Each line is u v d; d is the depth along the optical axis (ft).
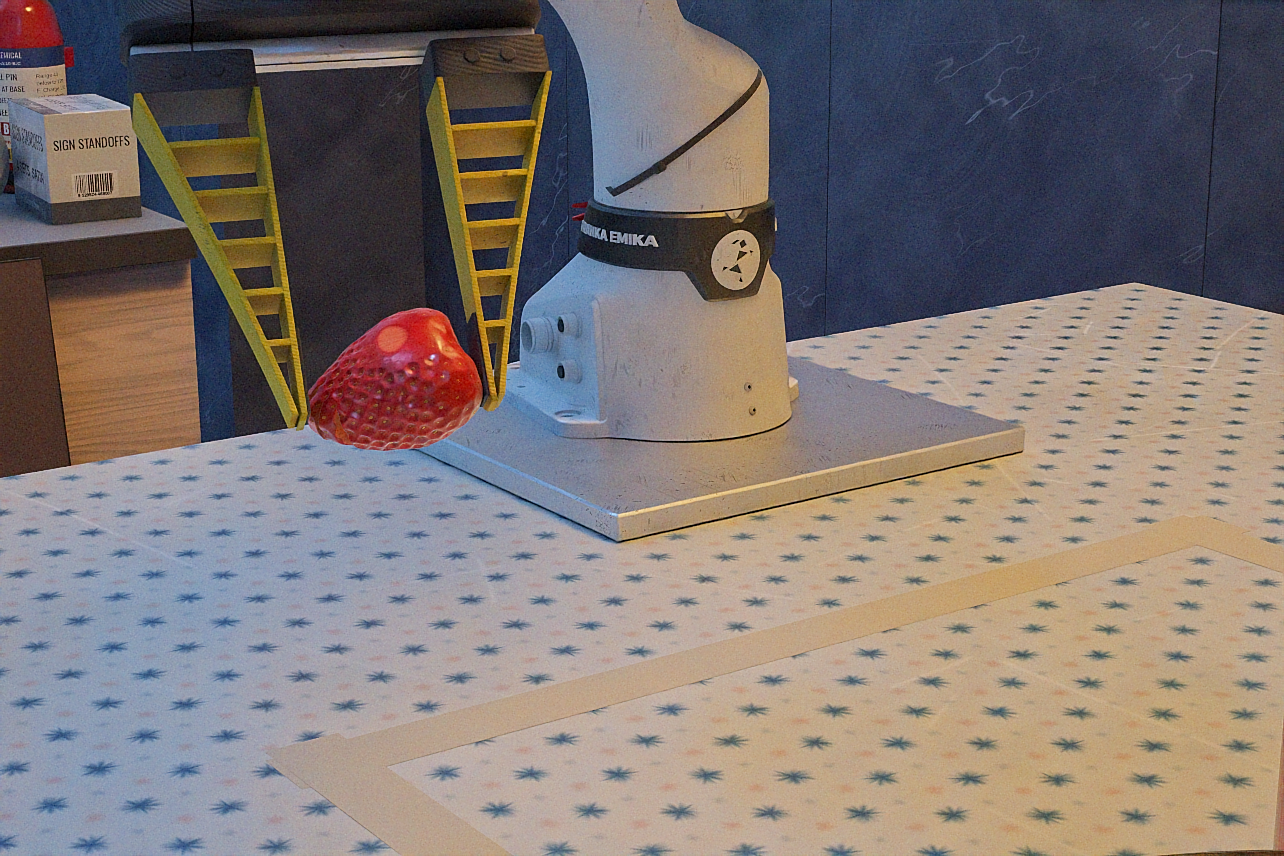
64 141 6.947
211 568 3.854
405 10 2.004
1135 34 7.318
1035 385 5.076
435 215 11.685
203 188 11.324
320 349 11.646
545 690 3.307
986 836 2.829
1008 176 7.937
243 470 4.435
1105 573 3.811
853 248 8.751
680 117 4.300
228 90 1.958
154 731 3.165
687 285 4.387
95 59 12.365
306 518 4.129
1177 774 3.010
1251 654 3.440
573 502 4.080
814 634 3.530
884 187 8.532
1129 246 7.490
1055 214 7.766
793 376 4.946
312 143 11.352
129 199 7.096
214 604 3.677
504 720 3.197
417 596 3.711
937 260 8.336
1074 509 4.165
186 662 3.424
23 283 6.631
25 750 3.102
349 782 2.992
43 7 7.472
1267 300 7.021
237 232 11.230
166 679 3.357
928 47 8.192
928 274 8.392
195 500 4.241
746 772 3.021
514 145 2.054
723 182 4.355
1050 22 7.640
